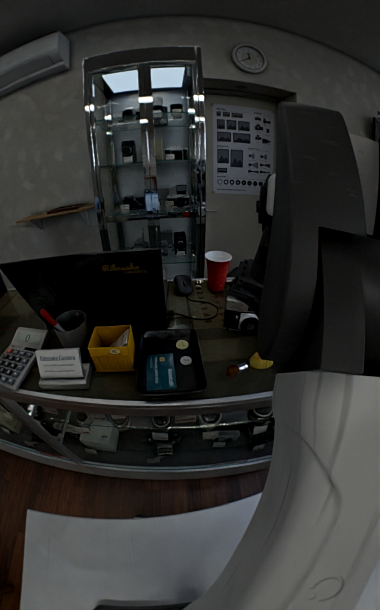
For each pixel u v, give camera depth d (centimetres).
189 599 6.7
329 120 5.3
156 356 41.2
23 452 70.0
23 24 41.4
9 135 106.7
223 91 112.2
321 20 38.3
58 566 8.8
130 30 70.5
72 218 148.1
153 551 12.4
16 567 27.3
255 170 150.5
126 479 82.0
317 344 5.1
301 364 6.0
